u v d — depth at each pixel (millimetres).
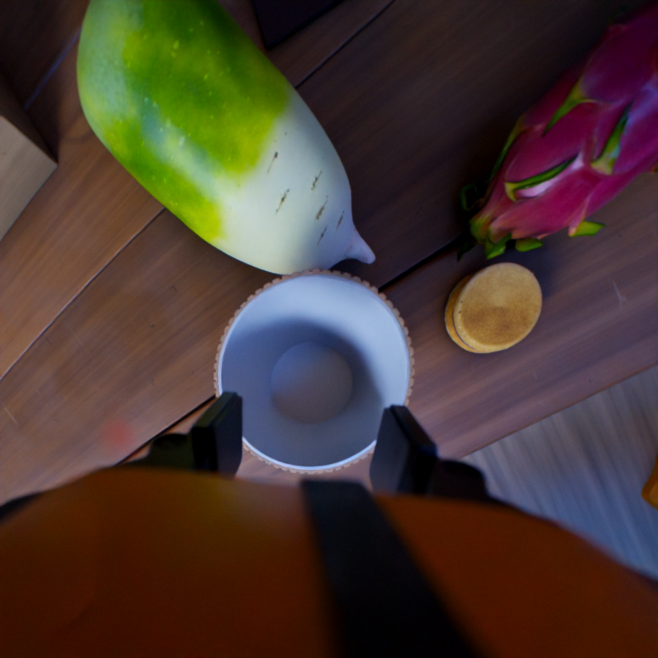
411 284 217
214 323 258
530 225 164
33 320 295
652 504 330
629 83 111
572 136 129
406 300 221
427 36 170
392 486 91
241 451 131
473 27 164
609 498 343
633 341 193
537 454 349
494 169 163
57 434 330
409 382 143
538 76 164
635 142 121
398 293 221
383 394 172
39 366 310
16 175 232
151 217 242
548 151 137
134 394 295
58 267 273
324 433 225
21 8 212
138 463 85
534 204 154
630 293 186
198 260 245
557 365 209
